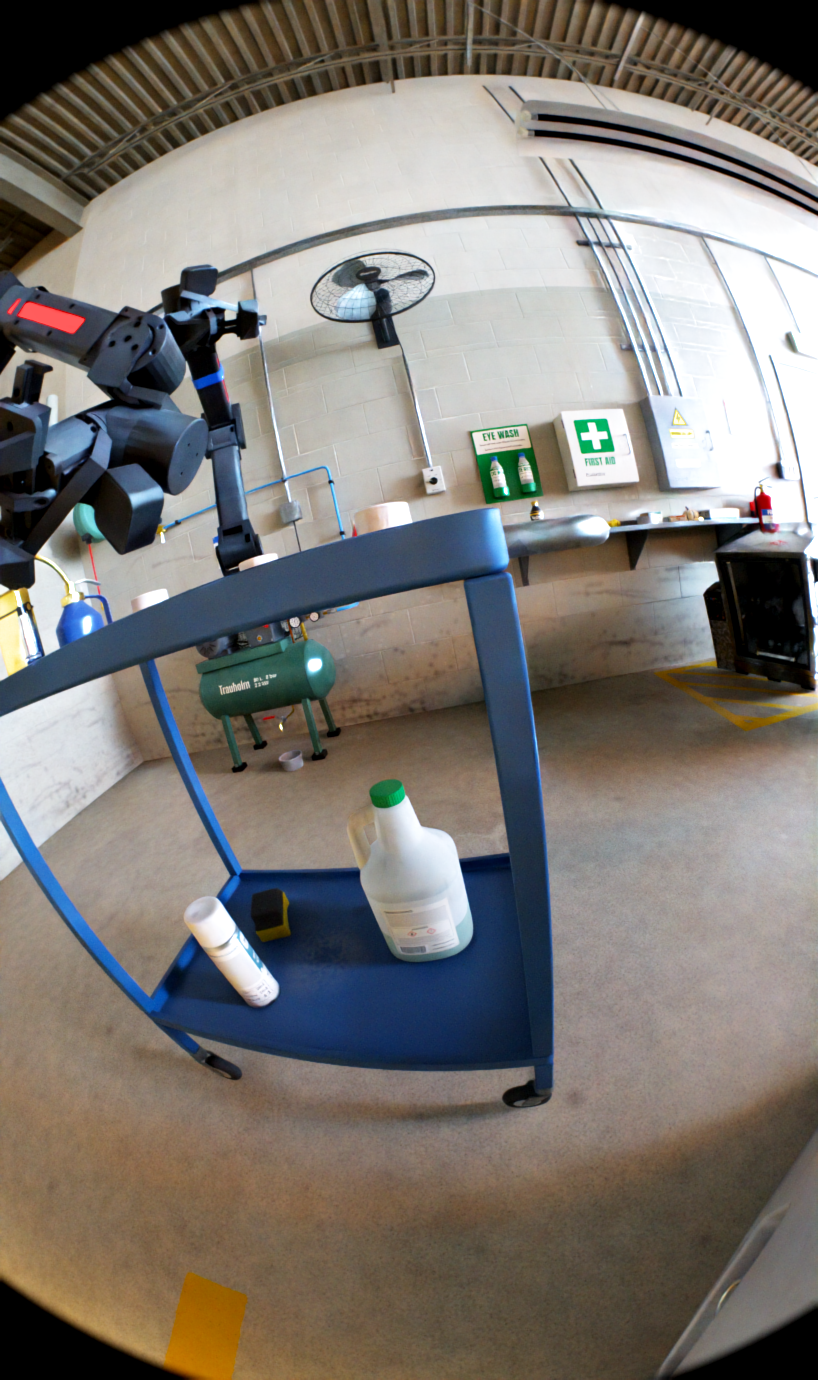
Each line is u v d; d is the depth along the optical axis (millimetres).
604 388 1775
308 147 1005
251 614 215
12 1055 410
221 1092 497
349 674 2381
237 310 351
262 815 1605
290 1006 506
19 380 94
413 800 1514
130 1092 447
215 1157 351
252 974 492
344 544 199
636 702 1894
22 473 143
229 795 1845
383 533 195
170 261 1405
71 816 1860
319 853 1293
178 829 1589
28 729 1653
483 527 190
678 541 2039
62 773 1864
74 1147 256
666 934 708
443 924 540
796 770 1034
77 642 232
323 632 2306
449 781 1595
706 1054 422
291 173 1141
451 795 1493
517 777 234
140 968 821
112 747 2354
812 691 1471
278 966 589
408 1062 384
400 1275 162
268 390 1825
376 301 1393
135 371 182
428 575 201
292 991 535
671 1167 256
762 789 1023
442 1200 298
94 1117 352
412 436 1938
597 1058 499
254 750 2394
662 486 1903
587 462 1793
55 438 152
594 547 2090
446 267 1541
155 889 1181
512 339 1711
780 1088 288
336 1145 407
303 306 1647
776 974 496
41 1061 437
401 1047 424
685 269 1358
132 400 215
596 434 1739
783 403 1627
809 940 520
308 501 2068
